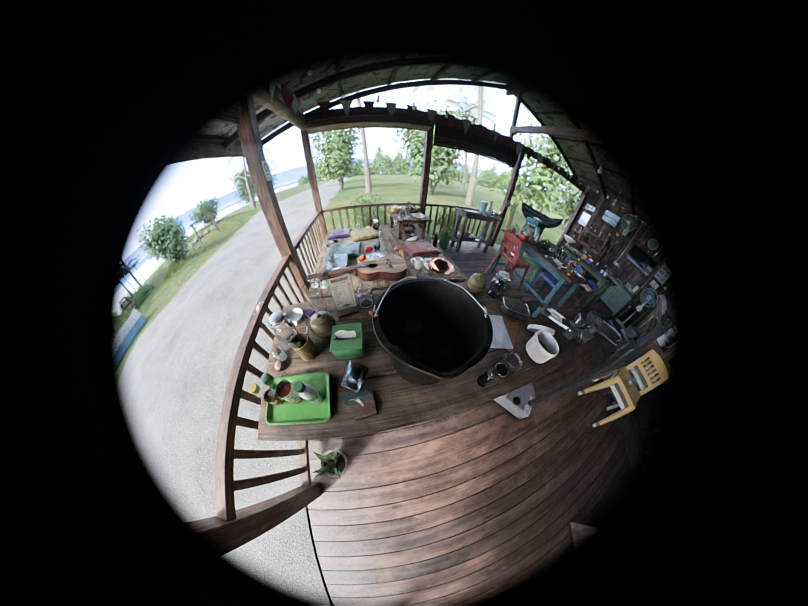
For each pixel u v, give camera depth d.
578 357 1.466
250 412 1.058
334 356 0.629
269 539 0.468
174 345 1.374
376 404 0.523
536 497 0.673
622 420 0.831
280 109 0.454
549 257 1.479
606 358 1.309
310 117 0.918
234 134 0.557
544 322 1.779
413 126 1.196
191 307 1.915
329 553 0.499
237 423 0.430
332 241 1.959
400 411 0.511
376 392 0.548
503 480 0.813
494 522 0.623
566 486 0.653
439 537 0.605
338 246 1.809
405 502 0.775
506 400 1.064
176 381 1.062
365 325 0.727
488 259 2.730
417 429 1.091
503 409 1.153
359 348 0.564
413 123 1.163
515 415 1.074
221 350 1.405
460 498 0.773
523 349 0.660
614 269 1.891
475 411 1.160
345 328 0.616
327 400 0.517
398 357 0.339
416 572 0.434
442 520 0.684
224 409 0.399
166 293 2.426
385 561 0.495
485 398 0.532
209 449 0.769
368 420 0.490
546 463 0.825
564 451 0.847
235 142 0.705
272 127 0.921
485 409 1.165
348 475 0.875
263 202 0.710
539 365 0.607
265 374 0.361
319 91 0.498
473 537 0.575
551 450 0.881
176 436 0.706
